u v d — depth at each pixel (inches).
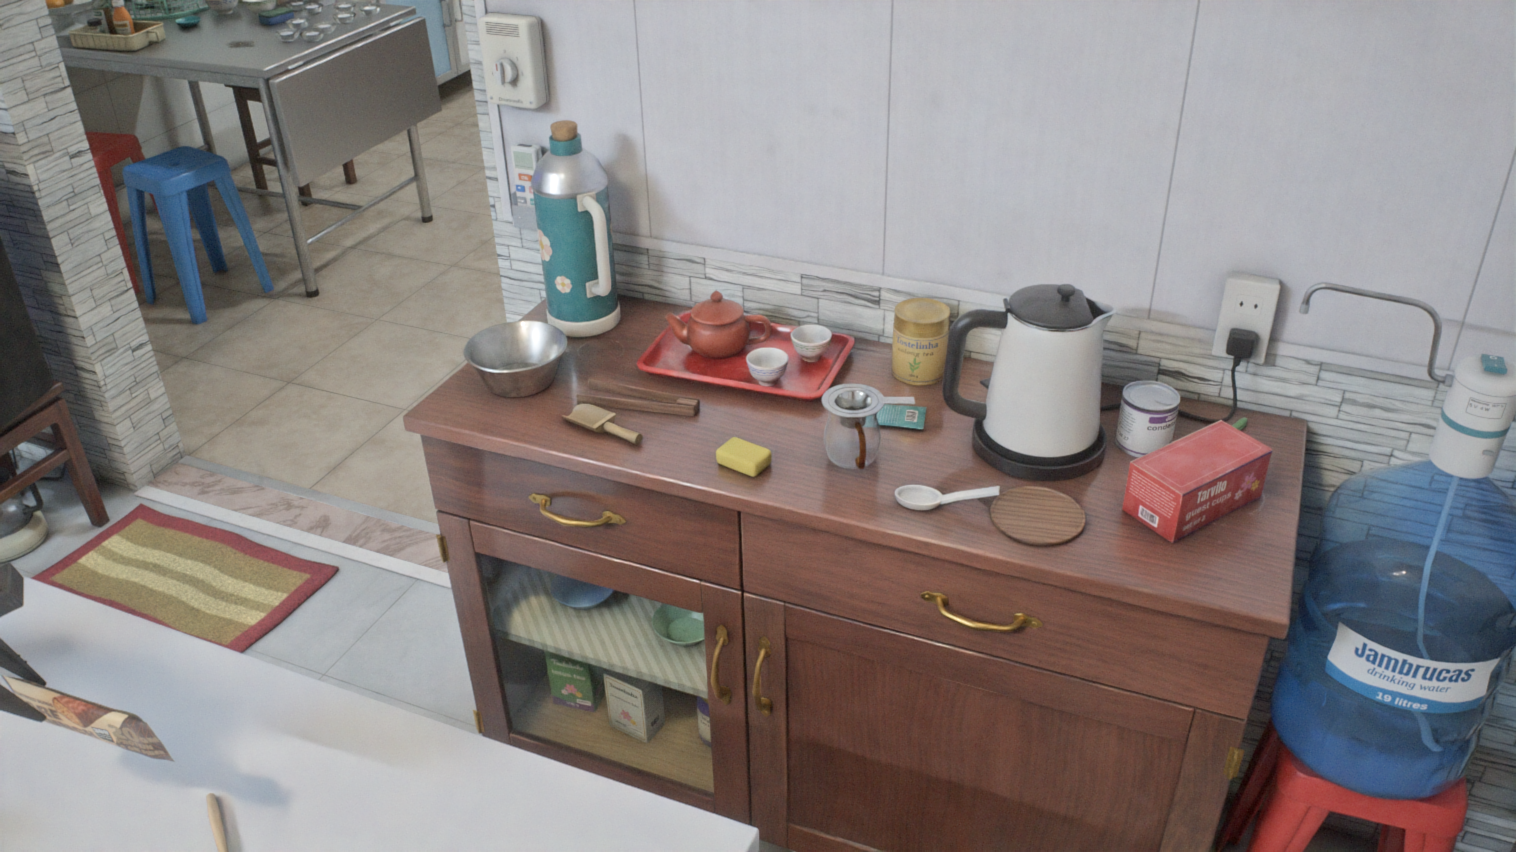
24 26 98.49
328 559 110.16
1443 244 61.36
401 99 157.00
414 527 113.63
